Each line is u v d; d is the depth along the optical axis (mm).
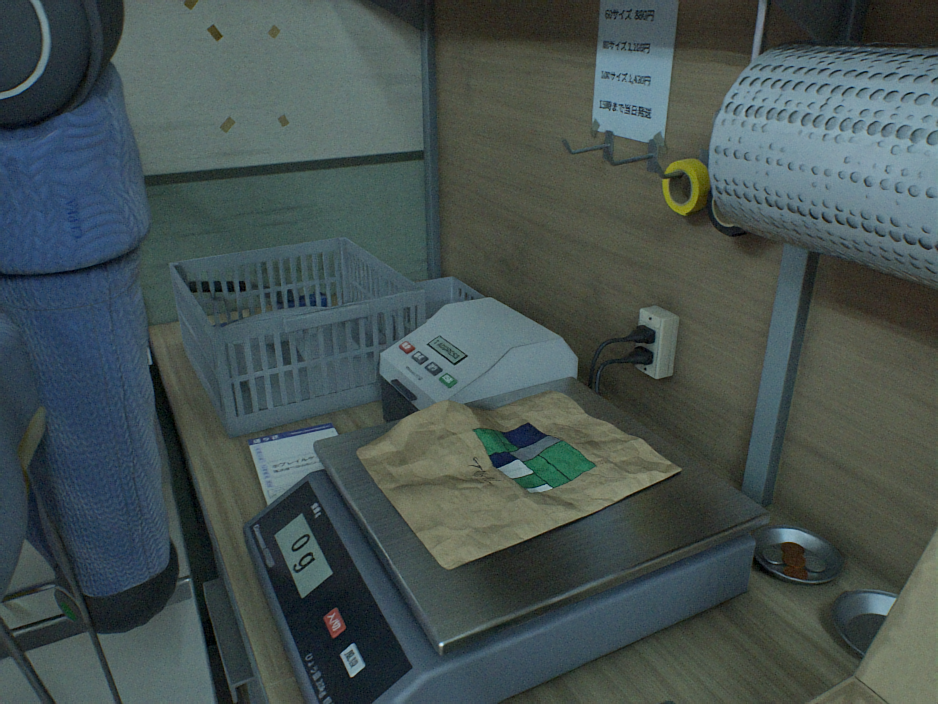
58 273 521
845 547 788
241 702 1578
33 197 481
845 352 741
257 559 736
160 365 1226
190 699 1149
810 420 796
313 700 584
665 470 736
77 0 434
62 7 430
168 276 1377
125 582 733
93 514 664
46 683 1027
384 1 1344
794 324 769
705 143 852
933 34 609
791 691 633
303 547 716
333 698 576
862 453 747
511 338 929
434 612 568
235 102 1320
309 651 621
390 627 601
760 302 826
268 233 1433
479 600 579
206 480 923
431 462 744
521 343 915
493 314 1006
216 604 817
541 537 648
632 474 727
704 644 680
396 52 1419
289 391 1130
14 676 1002
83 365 570
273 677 649
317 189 1445
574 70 1042
